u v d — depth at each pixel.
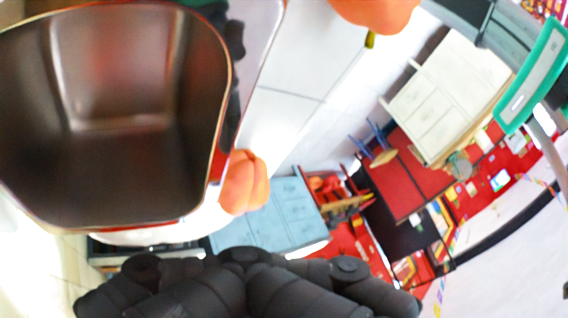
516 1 0.858
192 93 0.119
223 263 0.060
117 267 0.704
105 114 0.146
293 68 0.198
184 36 0.123
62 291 0.296
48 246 0.304
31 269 0.183
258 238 1.528
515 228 1.820
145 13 0.099
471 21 0.385
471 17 0.376
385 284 0.051
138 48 0.118
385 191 2.319
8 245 0.124
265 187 0.237
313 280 0.057
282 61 0.186
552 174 1.587
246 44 0.061
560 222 0.713
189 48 0.118
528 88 0.200
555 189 1.140
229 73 0.069
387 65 1.480
